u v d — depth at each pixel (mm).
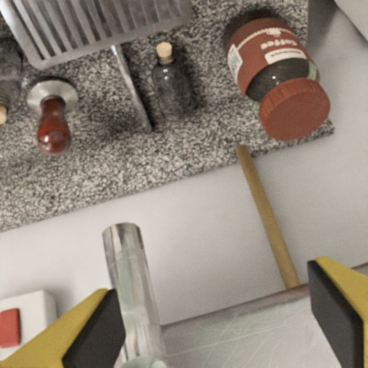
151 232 487
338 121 523
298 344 205
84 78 468
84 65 453
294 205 472
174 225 486
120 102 511
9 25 363
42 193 524
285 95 370
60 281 473
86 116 516
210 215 485
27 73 441
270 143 502
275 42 398
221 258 455
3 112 352
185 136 531
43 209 510
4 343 395
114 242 189
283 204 476
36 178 539
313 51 597
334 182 478
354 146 499
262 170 504
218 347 212
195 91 525
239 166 513
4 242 515
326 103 387
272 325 213
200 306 430
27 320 416
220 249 460
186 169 504
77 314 76
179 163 510
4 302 431
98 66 459
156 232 486
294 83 375
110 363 77
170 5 390
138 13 410
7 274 490
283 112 384
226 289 435
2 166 551
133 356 160
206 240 469
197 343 215
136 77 485
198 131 531
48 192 523
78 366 62
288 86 373
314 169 492
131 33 407
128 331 166
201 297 435
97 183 516
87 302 83
